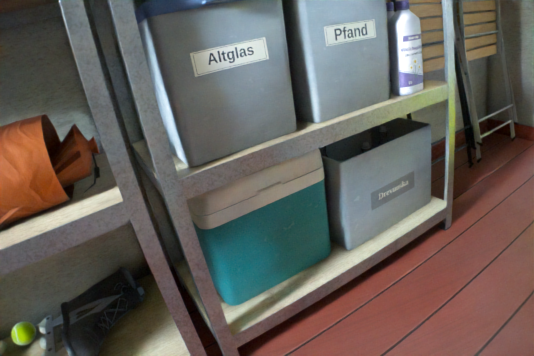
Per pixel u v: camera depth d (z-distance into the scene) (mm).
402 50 908
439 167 1702
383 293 1020
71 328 768
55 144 716
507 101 1782
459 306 916
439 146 1787
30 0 667
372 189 1043
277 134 777
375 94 902
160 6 562
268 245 922
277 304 913
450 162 1134
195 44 621
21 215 587
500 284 953
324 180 1044
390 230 1130
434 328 868
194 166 699
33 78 800
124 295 912
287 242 955
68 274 980
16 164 543
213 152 707
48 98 834
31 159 556
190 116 658
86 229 583
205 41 629
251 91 712
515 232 1148
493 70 1872
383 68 891
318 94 805
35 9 743
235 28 652
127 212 618
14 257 524
